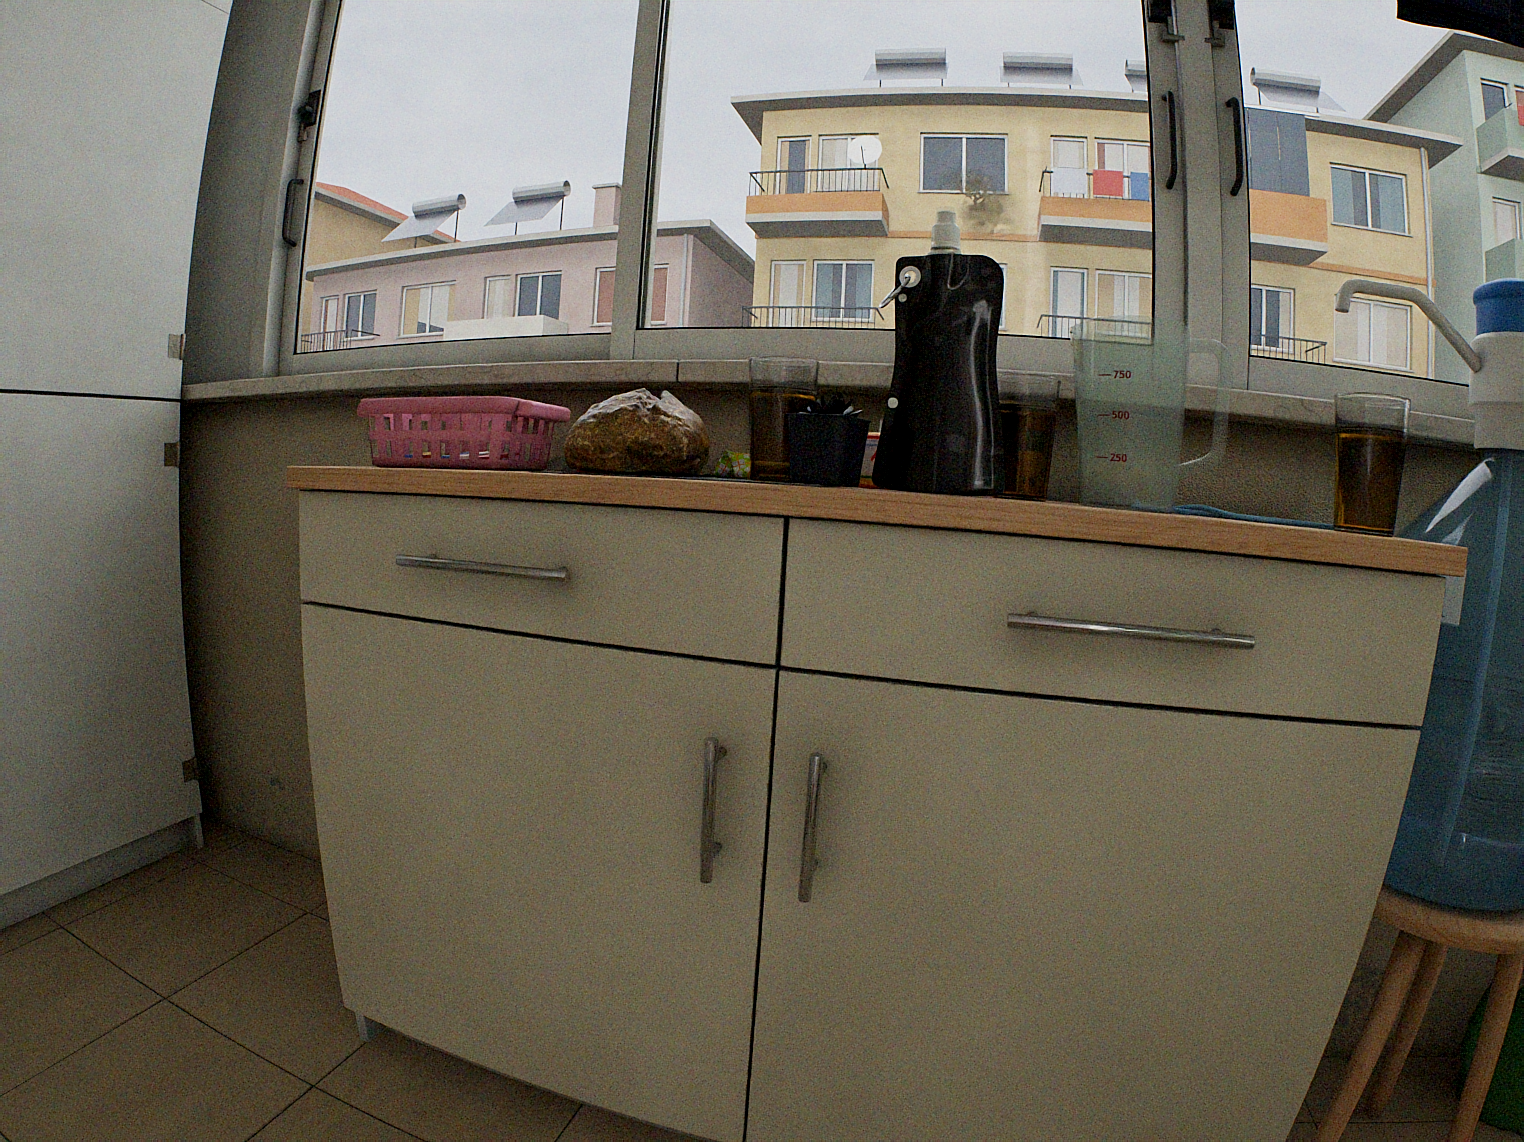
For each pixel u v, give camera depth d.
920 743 0.665
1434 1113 0.754
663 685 0.727
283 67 1.388
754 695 0.703
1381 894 0.622
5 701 0.974
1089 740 0.623
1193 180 0.931
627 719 0.742
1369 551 0.529
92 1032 0.822
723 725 0.715
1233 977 0.601
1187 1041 0.618
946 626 0.648
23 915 1.014
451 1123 0.832
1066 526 0.602
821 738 0.690
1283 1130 0.594
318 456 1.315
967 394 0.687
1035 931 0.652
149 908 1.155
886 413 0.729
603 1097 0.814
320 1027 0.965
